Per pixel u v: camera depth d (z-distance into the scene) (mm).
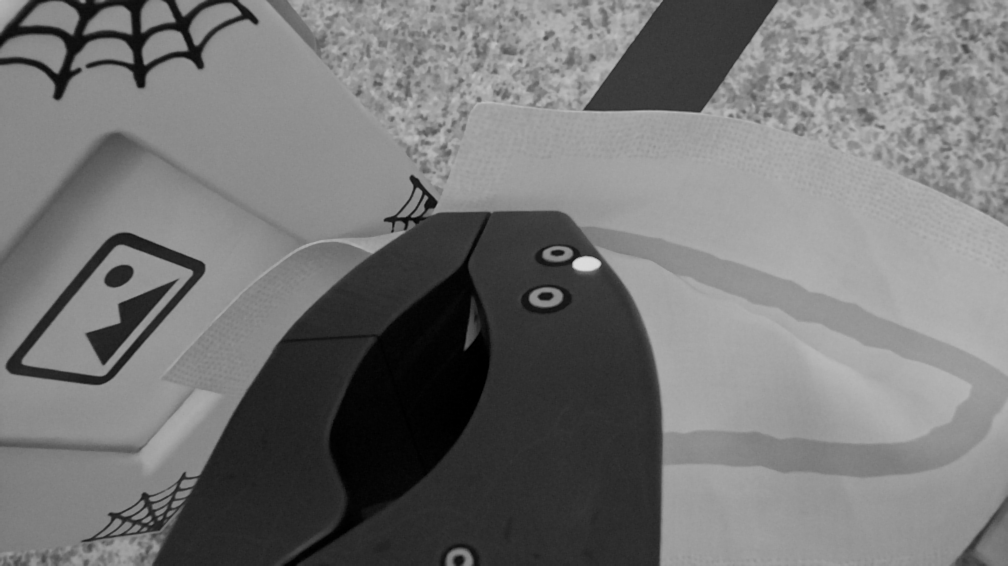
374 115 226
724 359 187
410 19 230
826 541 172
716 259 200
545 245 127
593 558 74
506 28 224
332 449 93
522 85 220
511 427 89
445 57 226
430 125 223
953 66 199
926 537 162
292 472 89
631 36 217
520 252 126
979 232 183
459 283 125
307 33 222
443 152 221
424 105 224
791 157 188
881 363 186
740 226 197
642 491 79
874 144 200
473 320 133
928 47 201
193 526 85
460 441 89
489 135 165
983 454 156
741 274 199
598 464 83
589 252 123
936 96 199
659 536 76
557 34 221
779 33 209
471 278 120
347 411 100
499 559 76
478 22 226
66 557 221
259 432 95
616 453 84
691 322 193
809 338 194
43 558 222
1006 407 162
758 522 181
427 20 229
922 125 198
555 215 138
